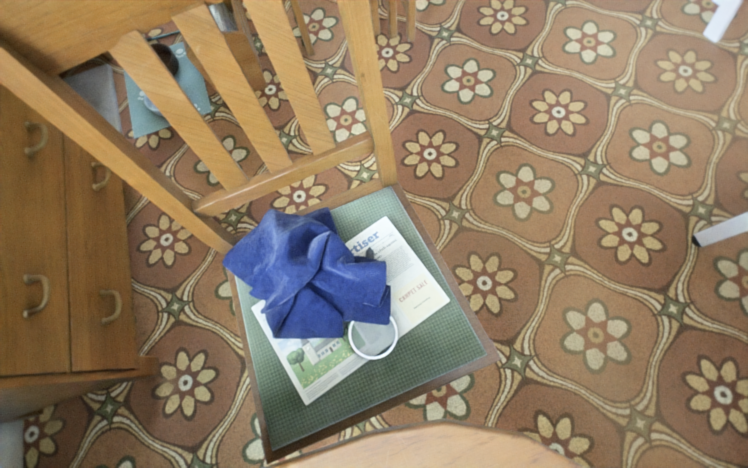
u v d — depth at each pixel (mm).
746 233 1071
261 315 641
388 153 638
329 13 1470
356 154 625
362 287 614
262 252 682
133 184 497
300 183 1242
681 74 1253
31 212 817
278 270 608
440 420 333
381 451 322
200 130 491
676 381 968
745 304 1012
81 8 342
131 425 1045
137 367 986
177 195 555
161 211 1252
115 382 957
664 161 1160
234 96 472
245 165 1282
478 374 1012
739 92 1214
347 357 607
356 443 326
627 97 1242
